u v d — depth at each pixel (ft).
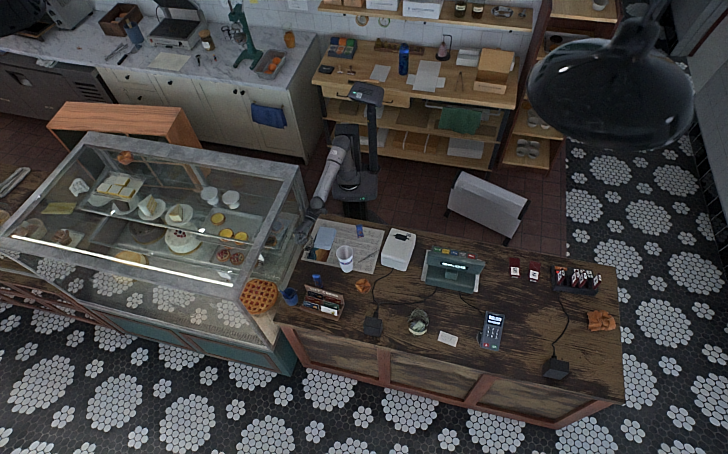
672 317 9.925
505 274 7.446
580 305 7.059
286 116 11.733
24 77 13.057
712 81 12.749
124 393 9.473
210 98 11.919
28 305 10.178
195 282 6.071
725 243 10.687
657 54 3.089
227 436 8.886
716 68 15.002
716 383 9.096
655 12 16.760
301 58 11.379
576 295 7.165
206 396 9.372
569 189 12.236
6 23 4.020
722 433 8.609
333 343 7.845
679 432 8.589
